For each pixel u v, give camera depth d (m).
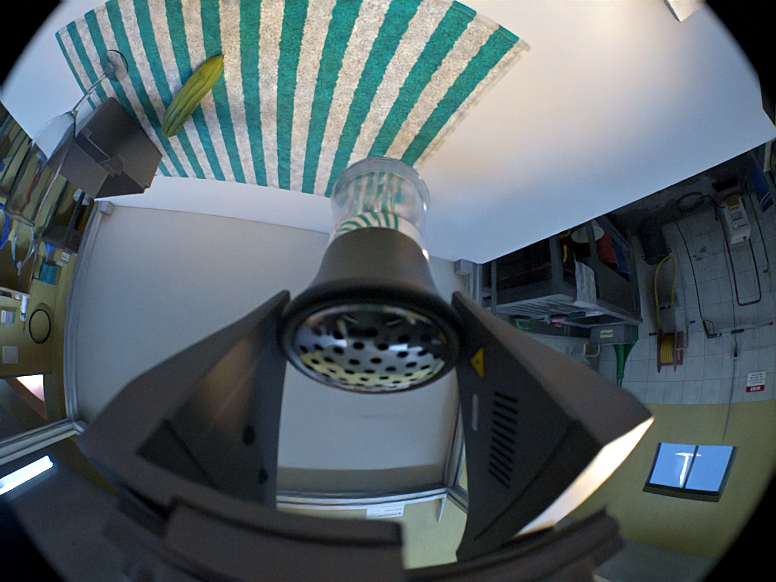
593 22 0.065
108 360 0.374
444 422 0.652
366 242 0.086
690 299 0.937
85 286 0.366
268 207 0.509
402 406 0.623
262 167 0.359
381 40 0.151
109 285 0.406
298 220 0.570
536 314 1.363
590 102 0.154
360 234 0.091
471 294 0.701
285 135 0.288
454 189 0.394
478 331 0.073
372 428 0.588
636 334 1.417
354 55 0.169
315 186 0.418
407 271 0.073
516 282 1.512
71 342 0.300
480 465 0.062
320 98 0.227
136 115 0.176
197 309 0.501
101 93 0.101
